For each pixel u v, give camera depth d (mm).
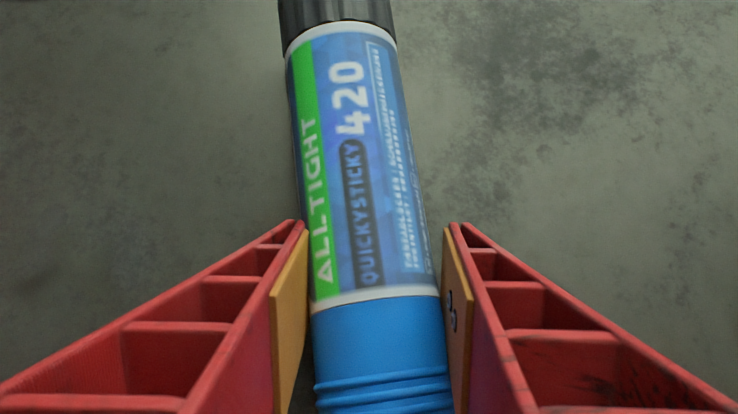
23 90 138
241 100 137
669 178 129
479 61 140
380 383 91
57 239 126
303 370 116
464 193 128
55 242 126
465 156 131
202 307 79
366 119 107
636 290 121
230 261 86
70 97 138
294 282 90
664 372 56
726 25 142
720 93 136
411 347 94
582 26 143
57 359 56
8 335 119
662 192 128
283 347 81
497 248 92
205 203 128
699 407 52
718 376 115
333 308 97
